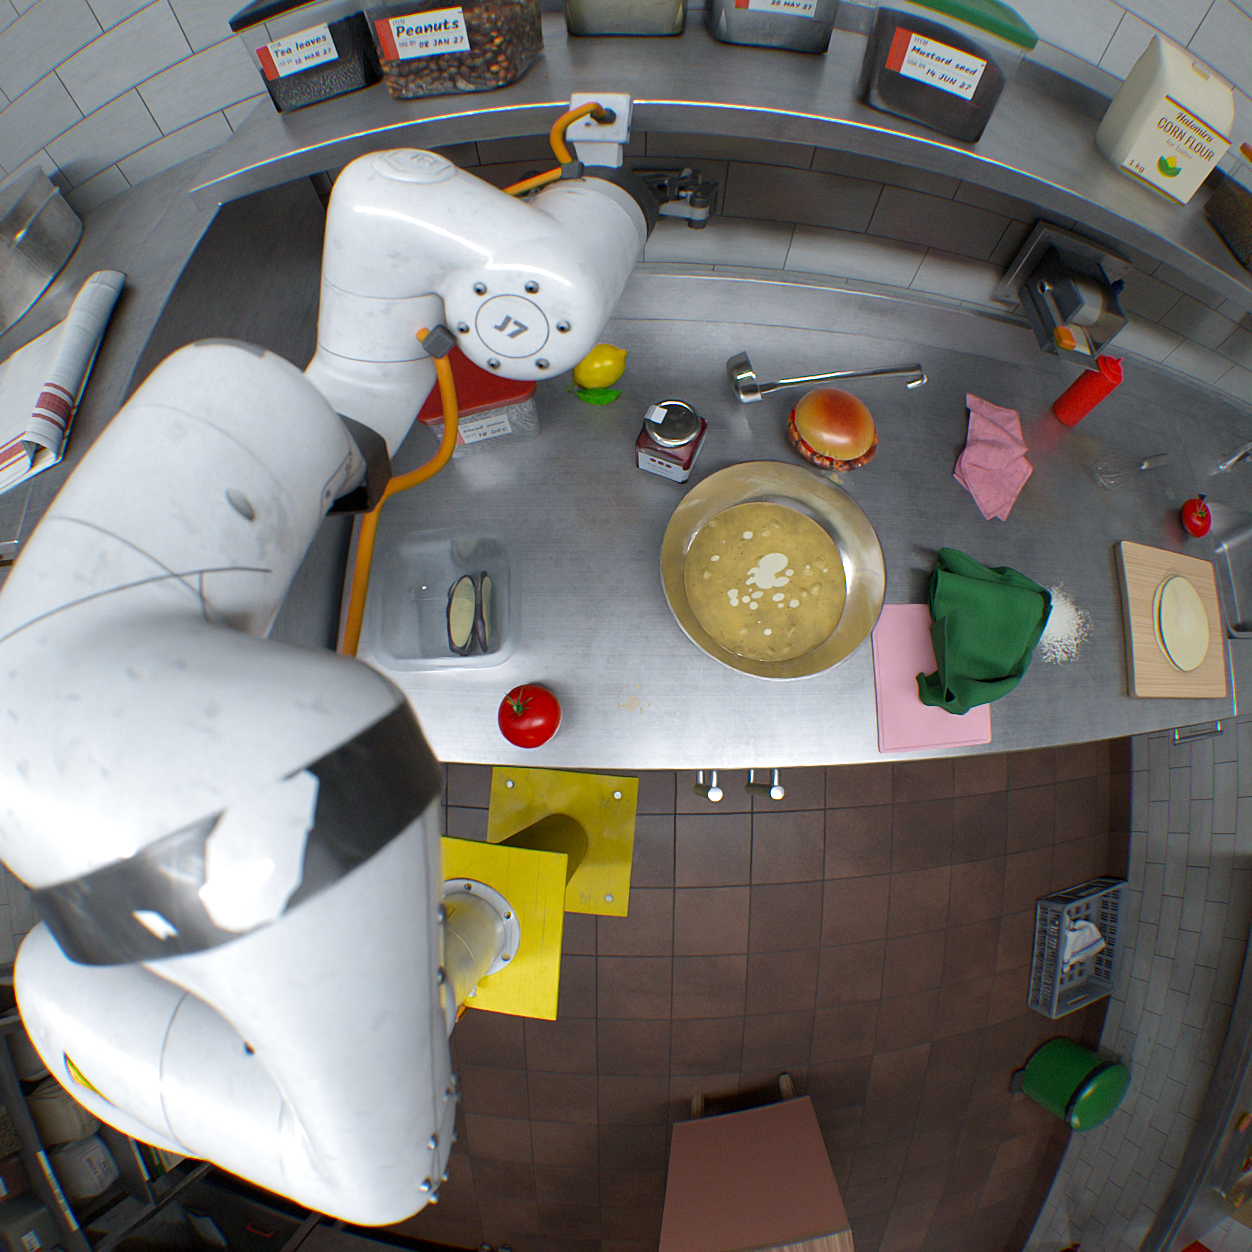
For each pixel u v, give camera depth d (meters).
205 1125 0.089
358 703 0.103
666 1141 1.312
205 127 0.408
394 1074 0.096
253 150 0.307
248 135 0.316
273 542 0.146
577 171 0.282
